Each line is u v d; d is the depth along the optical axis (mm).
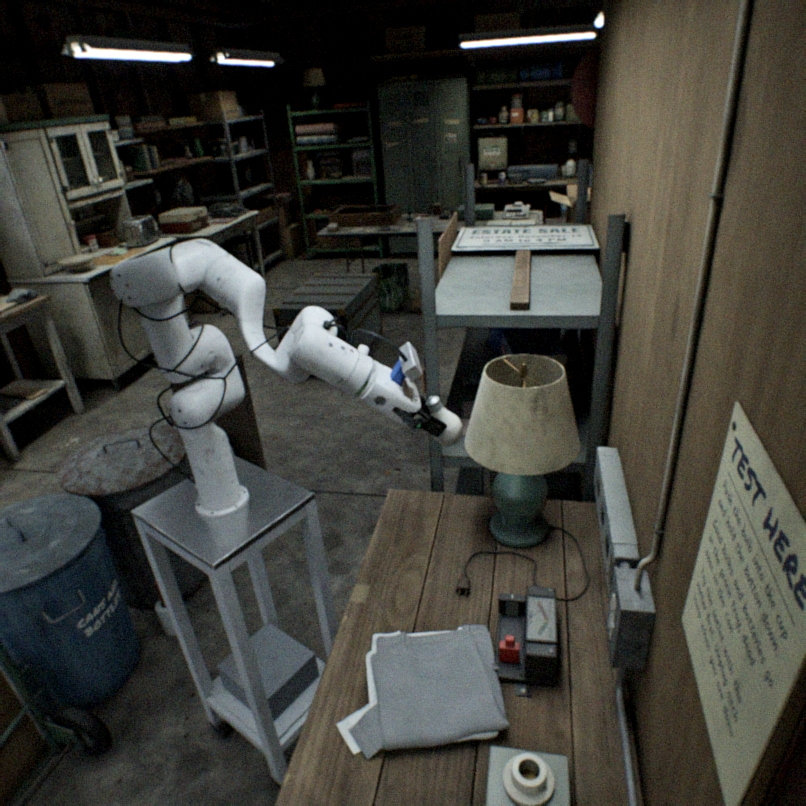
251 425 2745
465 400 1671
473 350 1979
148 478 2064
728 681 494
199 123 5570
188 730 1861
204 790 1690
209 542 1300
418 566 1217
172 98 5690
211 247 1079
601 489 1084
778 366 429
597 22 4022
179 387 2761
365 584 1182
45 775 1640
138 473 2080
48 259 3793
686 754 615
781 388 422
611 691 937
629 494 1026
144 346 4368
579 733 880
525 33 5142
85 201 4109
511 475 1204
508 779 780
